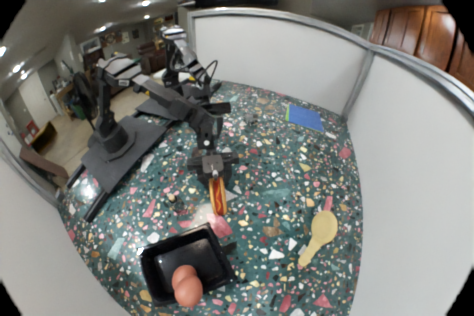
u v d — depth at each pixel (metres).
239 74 0.996
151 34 4.920
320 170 0.547
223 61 0.959
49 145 1.642
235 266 0.333
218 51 0.909
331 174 0.535
